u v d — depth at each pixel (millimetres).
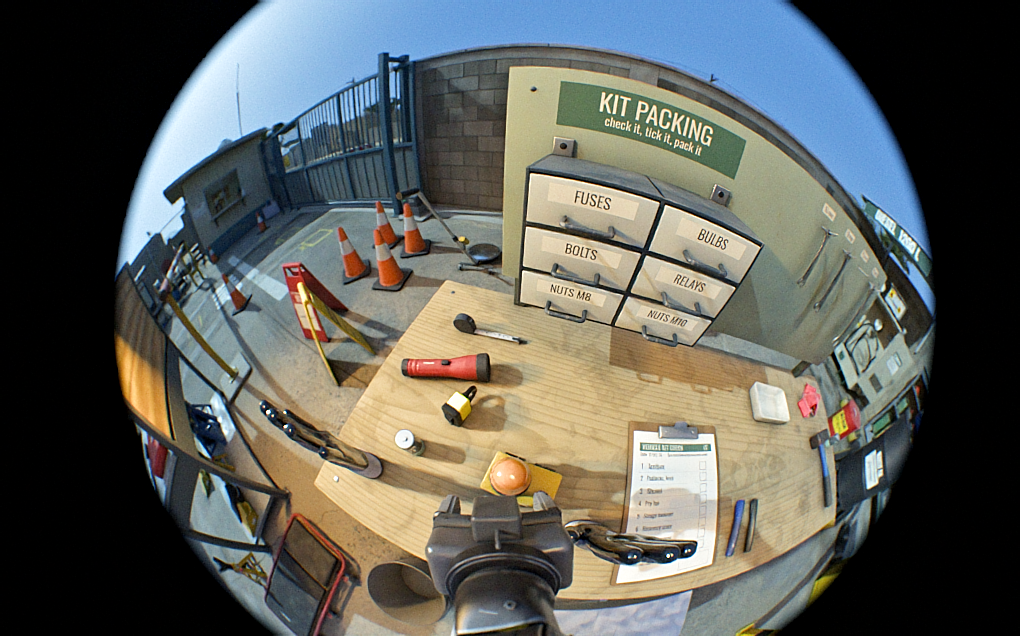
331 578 312
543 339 536
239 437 588
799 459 256
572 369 485
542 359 499
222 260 2222
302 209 3529
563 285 329
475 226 2610
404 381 433
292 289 1118
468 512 279
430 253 2174
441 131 2311
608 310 337
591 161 309
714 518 234
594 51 1290
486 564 78
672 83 1279
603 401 435
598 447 369
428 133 2351
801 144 876
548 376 471
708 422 390
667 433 371
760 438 338
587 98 242
